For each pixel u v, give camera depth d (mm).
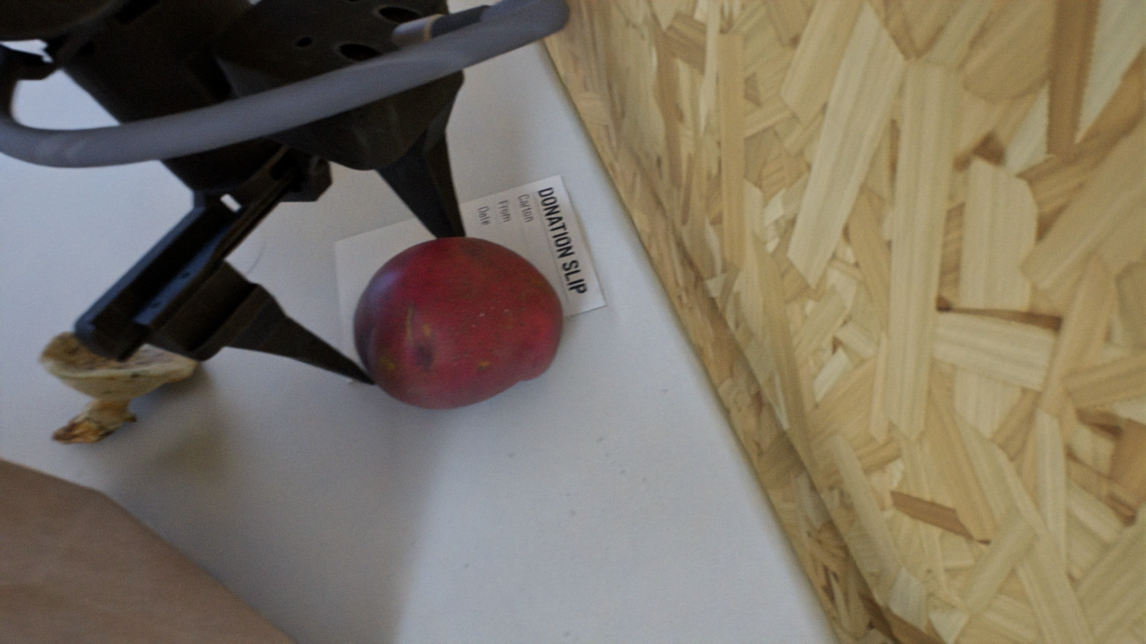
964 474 179
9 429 332
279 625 266
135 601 222
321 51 156
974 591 197
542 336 272
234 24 164
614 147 497
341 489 291
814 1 169
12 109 143
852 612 324
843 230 197
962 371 163
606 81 443
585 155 371
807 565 376
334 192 384
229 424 316
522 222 351
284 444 306
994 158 128
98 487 309
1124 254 108
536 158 375
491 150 383
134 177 415
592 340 311
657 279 327
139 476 309
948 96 134
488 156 381
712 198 309
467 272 261
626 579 256
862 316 204
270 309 216
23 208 416
